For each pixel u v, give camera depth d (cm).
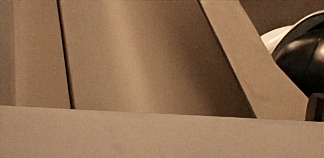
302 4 51.3
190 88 14.6
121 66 14.0
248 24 19.5
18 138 7.0
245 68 16.8
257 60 17.6
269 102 15.8
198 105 14.1
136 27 15.8
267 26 50.9
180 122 7.7
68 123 7.5
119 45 14.7
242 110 14.9
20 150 6.7
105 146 6.9
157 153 6.8
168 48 15.7
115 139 7.1
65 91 12.3
